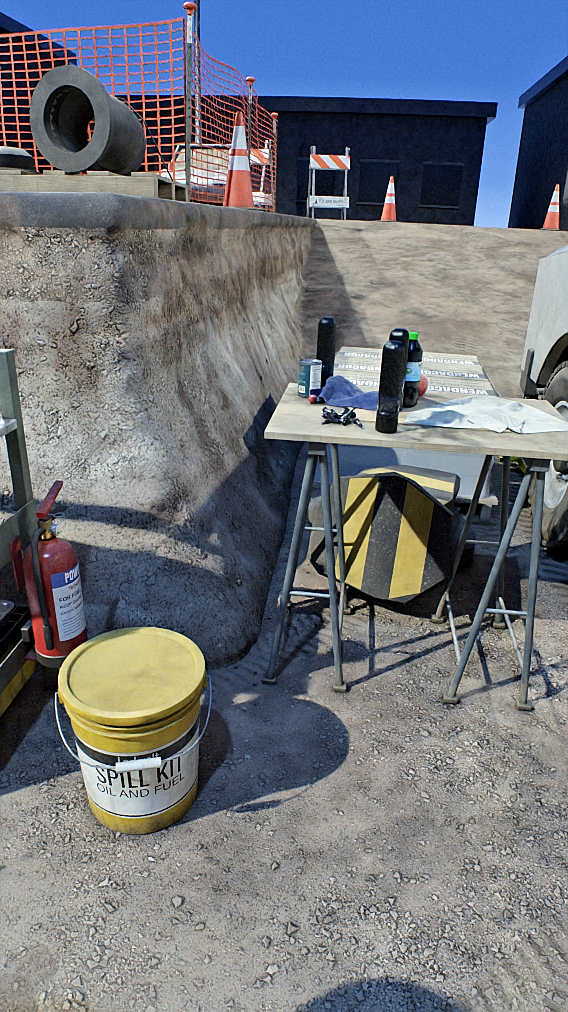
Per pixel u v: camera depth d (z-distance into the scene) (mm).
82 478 2081
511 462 3824
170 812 1433
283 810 1506
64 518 2077
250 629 2116
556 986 1150
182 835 1432
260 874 1351
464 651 1797
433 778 1608
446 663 2041
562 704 1875
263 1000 1119
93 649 1453
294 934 1234
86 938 1208
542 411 1819
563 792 1575
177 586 2041
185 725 1360
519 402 1909
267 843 1422
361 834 1451
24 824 1438
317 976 1162
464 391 2877
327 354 1864
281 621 1824
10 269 1991
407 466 2814
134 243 2071
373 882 1342
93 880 1321
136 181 2595
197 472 2312
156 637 1504
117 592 2026
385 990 1141
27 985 1122
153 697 1315
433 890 1327
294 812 1501
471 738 1740
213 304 3037
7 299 2014
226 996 1123
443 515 2167
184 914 1263
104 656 1431
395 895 1315
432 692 1911
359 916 1272
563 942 1227
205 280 2949
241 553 2341
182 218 2564
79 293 1970
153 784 1363
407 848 1420
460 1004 1121
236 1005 1110
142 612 2010
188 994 1123
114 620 2005
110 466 2081
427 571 2165
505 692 1920
